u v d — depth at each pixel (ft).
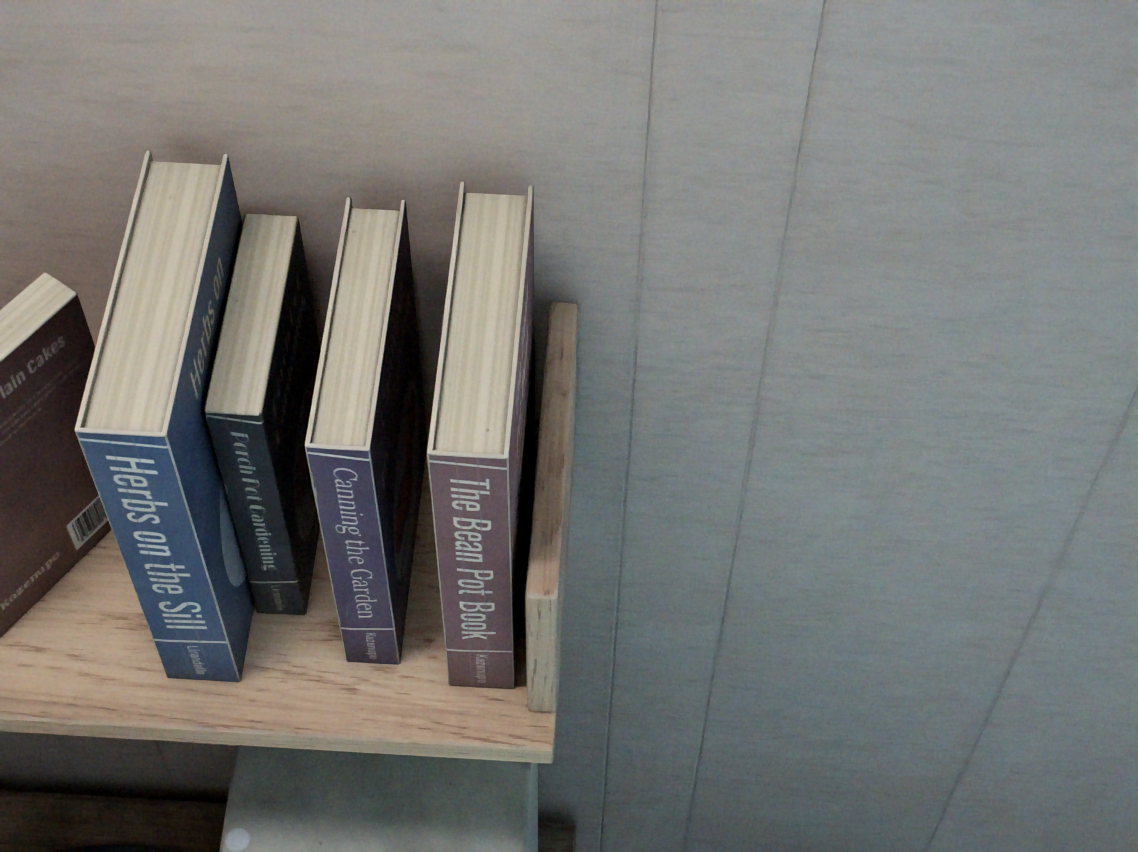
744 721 4.378
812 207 2.856
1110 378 3.177
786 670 4.148
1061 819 4.751
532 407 3.147
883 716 4.314
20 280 3.121
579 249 2.971
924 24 2.532
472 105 2.712
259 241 2.816
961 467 3.430
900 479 3.475
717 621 3.977
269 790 3.582
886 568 3.751
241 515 2.870
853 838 4.934
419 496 3.253
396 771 3.609
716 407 3.315
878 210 2.853
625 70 2.636
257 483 2.789
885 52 2.579
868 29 2.545
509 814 3.562
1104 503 3.504
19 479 2.907
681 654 4.113
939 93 2.639
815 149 2.748
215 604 2.839
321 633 3.116
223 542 2.861
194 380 2.602
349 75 2.675
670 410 3.330
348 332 2.673
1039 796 4.640
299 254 2.874
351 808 3.563
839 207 2.852
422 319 3.148
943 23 2.528
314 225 2.958
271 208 2.930
